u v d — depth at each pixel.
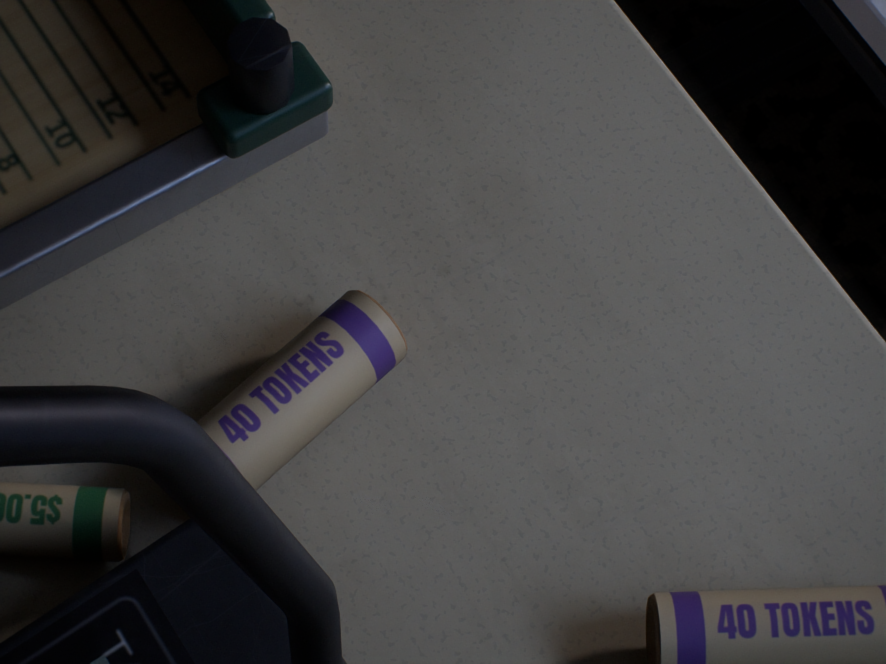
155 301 0.661
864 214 1.779
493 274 0.668
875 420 0.650
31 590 0.621
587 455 0.643
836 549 0.632
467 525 0.633
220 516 0.378
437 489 0.637
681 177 0.684
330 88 0.654
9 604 0.619
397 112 0.691
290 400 0.622
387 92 0.694
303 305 0.662
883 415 0.651
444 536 0.631
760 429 0.648
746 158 1.799
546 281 0.667
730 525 0.635
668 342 0.659
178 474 0.356
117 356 0.653
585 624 0.621
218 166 0.659
